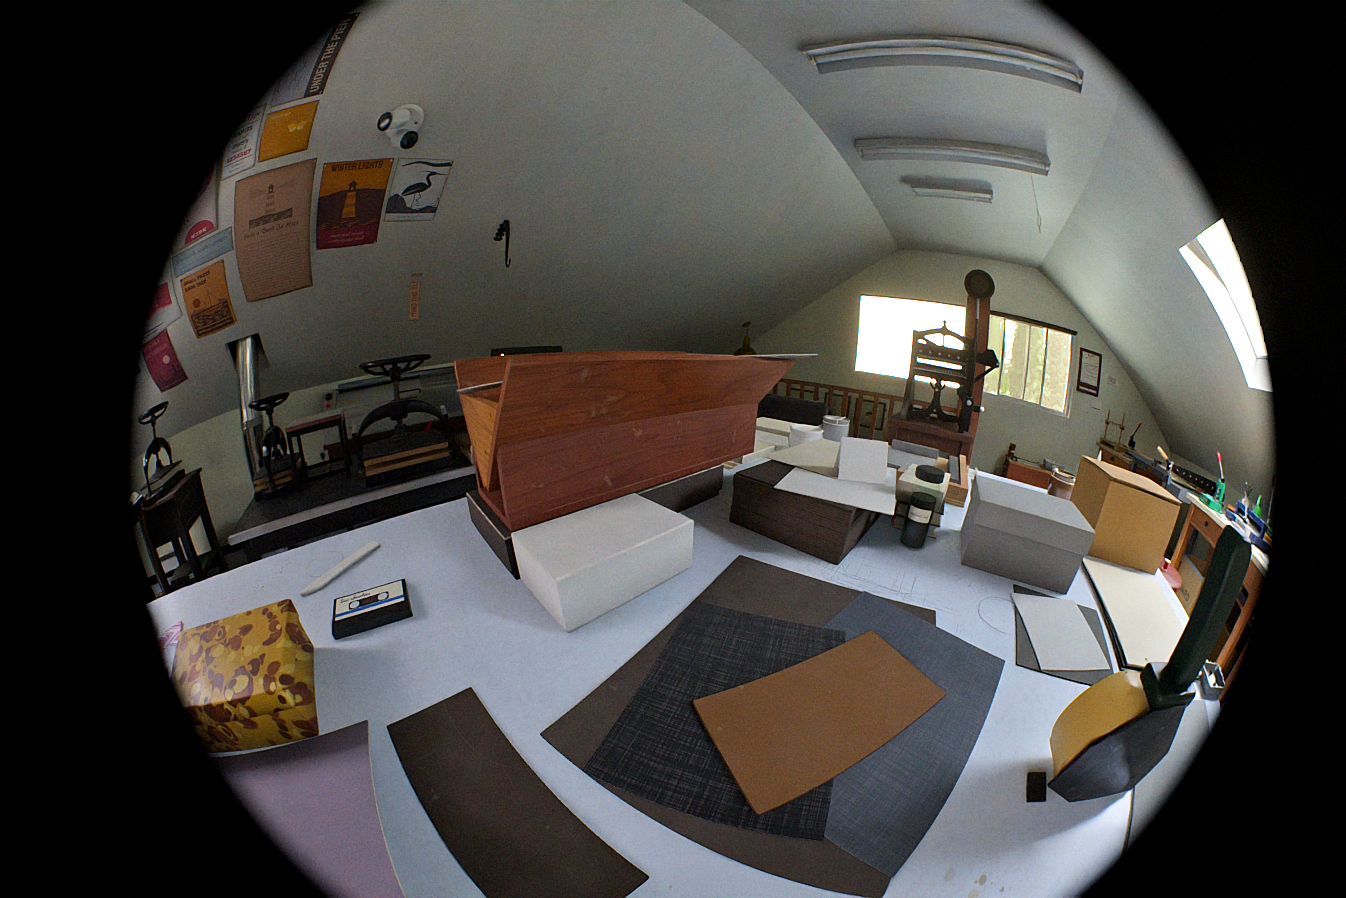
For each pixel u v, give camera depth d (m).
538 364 0.257
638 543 0.321
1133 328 1.241
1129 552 0.294
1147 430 1.692
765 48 0.781
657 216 1.889
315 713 0.104
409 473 1.166
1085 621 0.227
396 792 0.093
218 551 0.579
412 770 0.114
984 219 1.884
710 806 0.143
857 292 3.825
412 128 0.581
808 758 0.171
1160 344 0.930
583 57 0.673
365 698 0.149
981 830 0.083
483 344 2.328
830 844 0.110
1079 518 0.294
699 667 0.256
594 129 1.088
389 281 1.255
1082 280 1.615
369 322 1.392
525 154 1.059
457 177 0.973
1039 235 1.652
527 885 0.071
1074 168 0.654
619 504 0.398
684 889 0.089
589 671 0.244
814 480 0.467
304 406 1.378
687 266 2.578
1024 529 0.325
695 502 0.555
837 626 0.301
